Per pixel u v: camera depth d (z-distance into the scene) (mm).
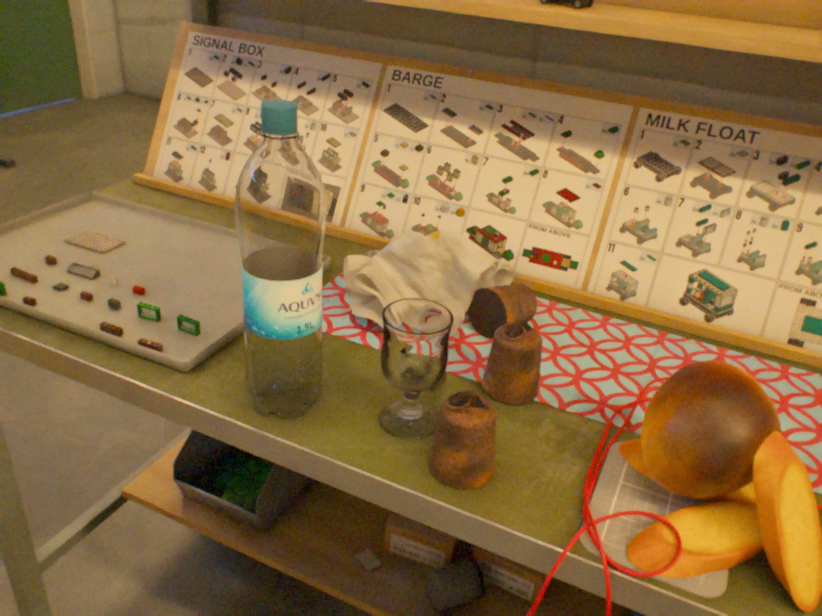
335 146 1261
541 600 1355
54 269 1055
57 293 996
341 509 1521
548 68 1172
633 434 818
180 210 1287
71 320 938
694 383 684
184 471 1495
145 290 1020
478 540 700
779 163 1015
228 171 1336
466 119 1179
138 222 1222
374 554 1423
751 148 1028
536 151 1136
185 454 1482
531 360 827
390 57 1232
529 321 1024
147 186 1377
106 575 1619
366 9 1265
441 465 719
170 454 1630
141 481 1551
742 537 660
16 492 1267
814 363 972
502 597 1355
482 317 970
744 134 1032
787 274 1006
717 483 653
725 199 1038
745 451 643
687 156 1058
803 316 997
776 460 639
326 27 1313
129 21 5011
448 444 705
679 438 660
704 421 653
